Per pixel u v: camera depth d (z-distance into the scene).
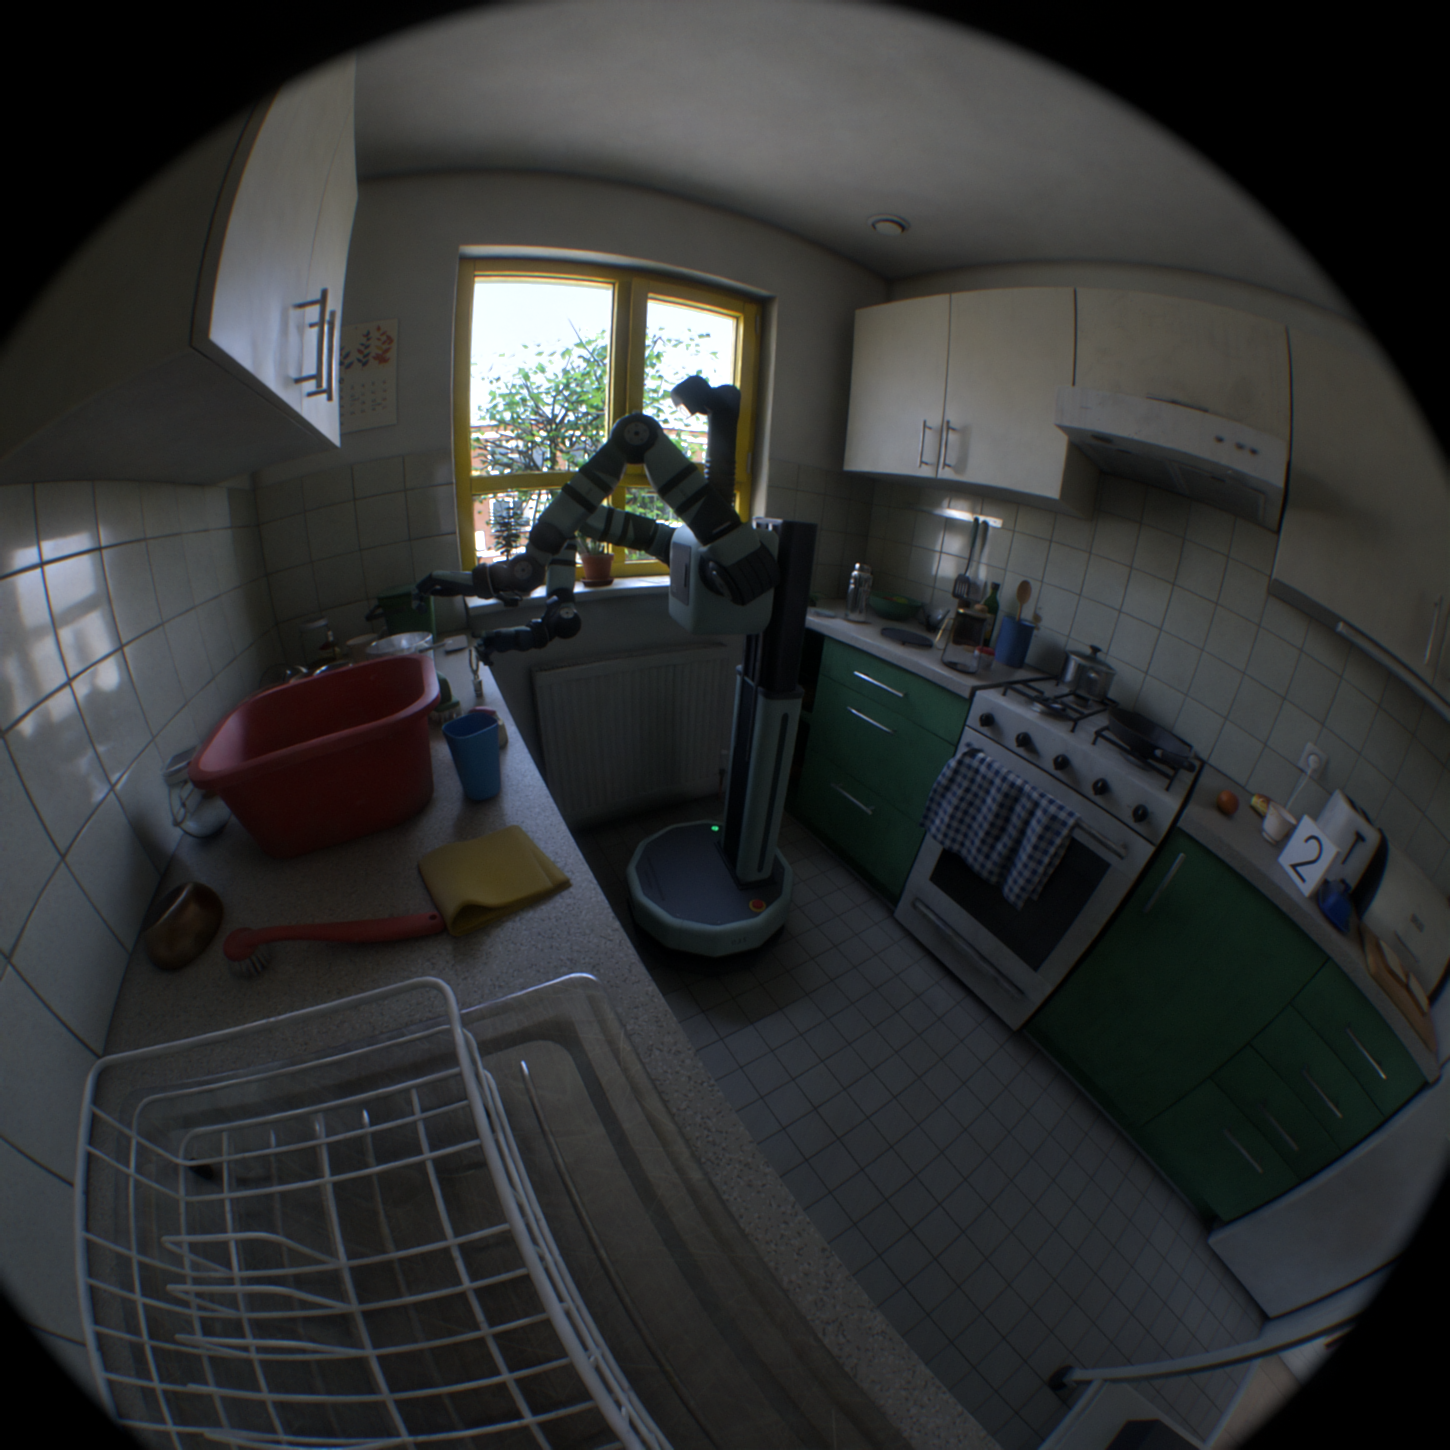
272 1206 0.184
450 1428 0.098
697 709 1.839
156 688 0.434
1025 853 1.005
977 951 1.272
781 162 0.489
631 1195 0.249
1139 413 0.514
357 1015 0.328
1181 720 0.962
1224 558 0.675
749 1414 0.129
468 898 0.415
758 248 0.916
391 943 0.395
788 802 2.123
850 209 0.676
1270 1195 0.336
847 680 1.529
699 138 0.405
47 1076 0.114
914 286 1.051
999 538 1.338
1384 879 0.293
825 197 0.636
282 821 0.438
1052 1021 1.068
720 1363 0.159
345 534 0.995
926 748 1.318
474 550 1.295
